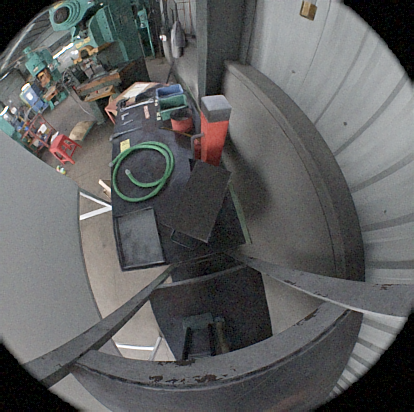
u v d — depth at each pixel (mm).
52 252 380
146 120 776
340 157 248
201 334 300
